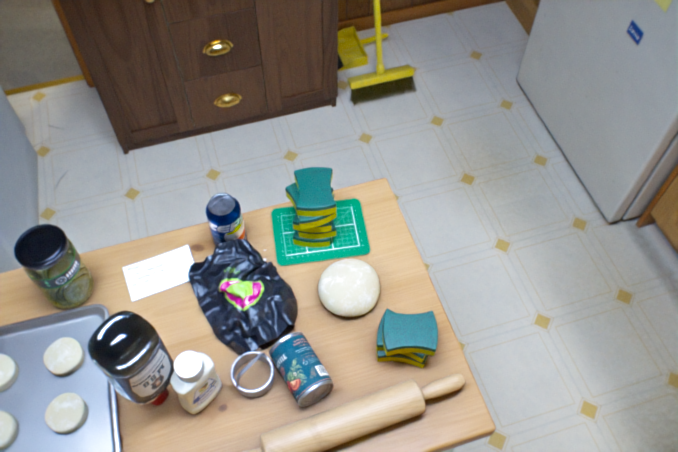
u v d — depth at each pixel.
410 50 2.823
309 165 2.471
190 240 1.244
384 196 1.304
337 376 1.098
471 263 2.239
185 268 1.209
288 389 1.085
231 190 2.404
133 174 2.442
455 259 2.247
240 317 1.125
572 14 2.182
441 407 1.070
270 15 2.155
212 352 1.120
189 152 2.503
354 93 2.581
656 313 2.139
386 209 1.286
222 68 2.274
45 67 2.753
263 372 1.101
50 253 1.042
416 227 2.319
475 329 2.104
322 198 1.130
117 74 2.169
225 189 2.406
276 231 1.253
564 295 2.173
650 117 1.933
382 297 1.180
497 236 2.299
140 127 2.391
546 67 2.419
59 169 2.454
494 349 2.067
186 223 2.323
